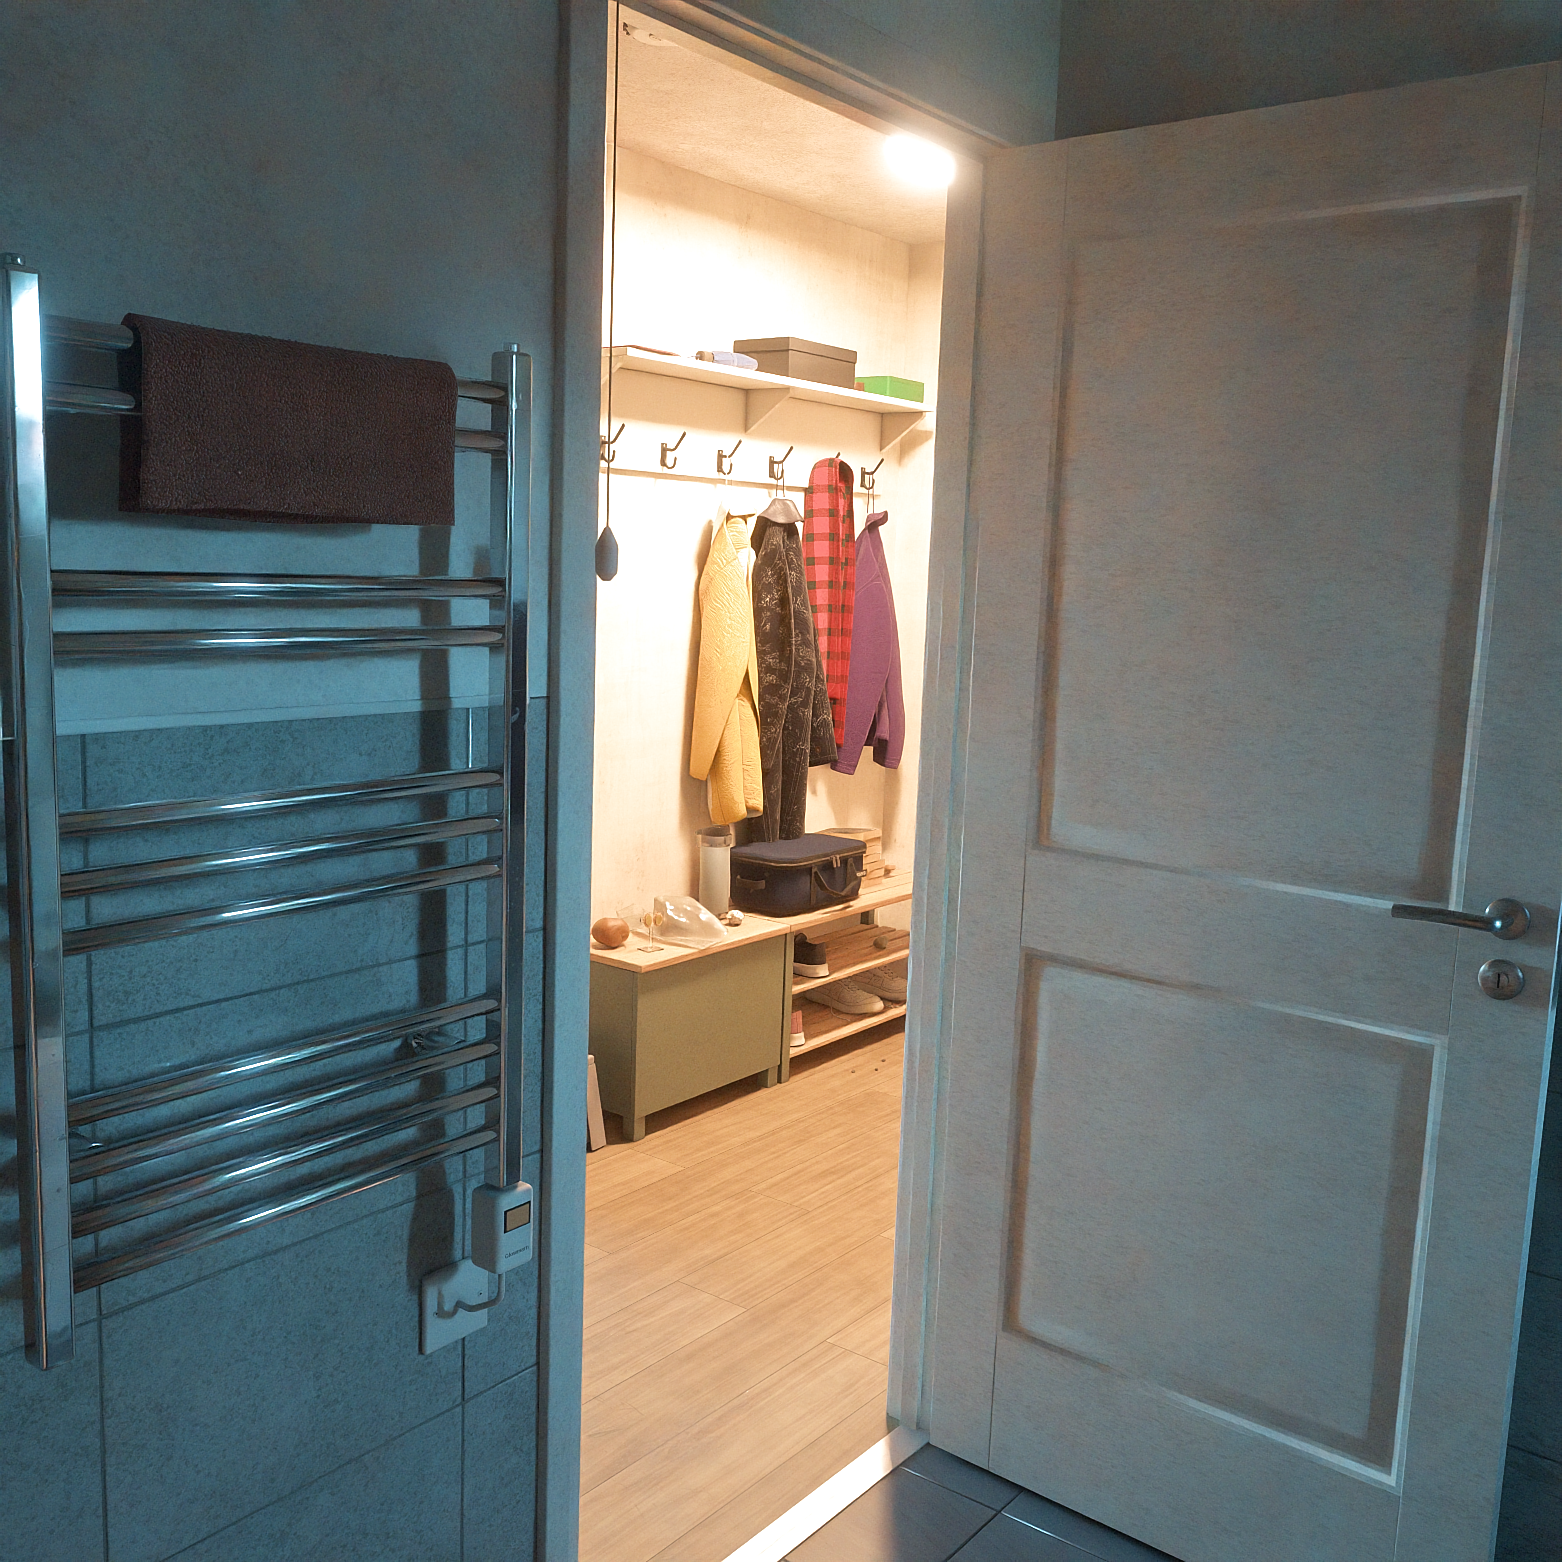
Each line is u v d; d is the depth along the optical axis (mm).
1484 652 1867
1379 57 2060
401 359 1346
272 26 1302
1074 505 2200
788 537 4423
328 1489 1537
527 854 1651
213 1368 1413
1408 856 1947
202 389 1188
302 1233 1475
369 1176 1422
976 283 2298
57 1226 1180
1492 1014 1898
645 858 4220
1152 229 2088
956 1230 2438
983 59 2170
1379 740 1957
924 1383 2559
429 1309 1603
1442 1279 1965
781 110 3469
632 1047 3747
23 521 1096
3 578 1104
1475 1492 1962
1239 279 2018
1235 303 2024
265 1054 1322
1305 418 1980
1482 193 1826
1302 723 2017
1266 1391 2133
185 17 1241
